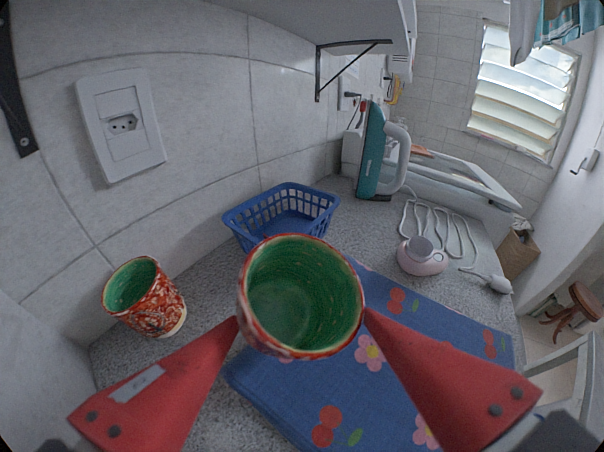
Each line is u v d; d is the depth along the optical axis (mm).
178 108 165
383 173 518
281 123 333
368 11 145
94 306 128
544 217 689
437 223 360
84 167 98
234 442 83
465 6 425
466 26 525
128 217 158
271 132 321
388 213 403
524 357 484
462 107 914
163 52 113
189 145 200
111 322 150
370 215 394
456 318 175
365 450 76
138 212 169
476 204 375
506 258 905
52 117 52
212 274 253
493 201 376
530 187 787
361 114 603
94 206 118
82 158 93
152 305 131
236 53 186
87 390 64
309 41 280
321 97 410
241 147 277
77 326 103
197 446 72
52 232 78
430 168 470
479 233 332
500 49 478
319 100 403
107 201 131
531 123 610
